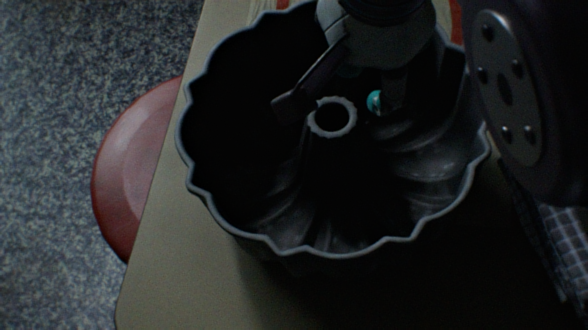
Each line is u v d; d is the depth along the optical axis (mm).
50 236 1816
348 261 813
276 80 994
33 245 1809
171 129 1009
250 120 989
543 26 316
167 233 948
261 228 930
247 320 897
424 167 954
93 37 2047
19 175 1888
